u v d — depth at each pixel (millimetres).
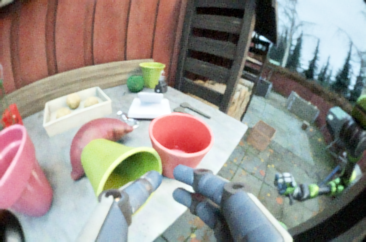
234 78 618
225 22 533
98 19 338
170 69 835
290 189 335
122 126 259
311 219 269
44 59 248
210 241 641
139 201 70
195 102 532
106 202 50
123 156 123
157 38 616
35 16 119
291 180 319
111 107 401
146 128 343
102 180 101
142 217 157
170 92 582
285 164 1380
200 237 668
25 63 181
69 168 186
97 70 444
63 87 352
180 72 842
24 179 59
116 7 359
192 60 766
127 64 545
